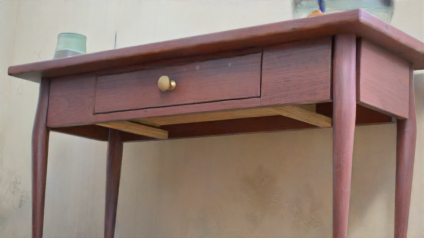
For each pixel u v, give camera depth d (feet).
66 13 8.590
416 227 5.939
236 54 5.678
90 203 7.939
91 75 6.507
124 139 7.311
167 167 7.432
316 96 5.240
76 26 8.465
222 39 5.524
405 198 5.631
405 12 6.265
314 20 5.109
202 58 5.854
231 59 5.697
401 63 5.642
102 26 8.234
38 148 6.709
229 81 5.676
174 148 7.418
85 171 8.049
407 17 6.248
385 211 6.102
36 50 8.783
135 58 6.066
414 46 5.450
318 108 6.169
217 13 7.370
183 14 7.612
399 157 5.694
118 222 7.681
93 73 6.497
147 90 6.122
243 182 6.907
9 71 6.818
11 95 8.912
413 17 6.218
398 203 5.640
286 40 5.411
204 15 7.458
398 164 5.693
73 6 8.542
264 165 6.808
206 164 7.172
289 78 5.385
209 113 6.323
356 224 6.225
